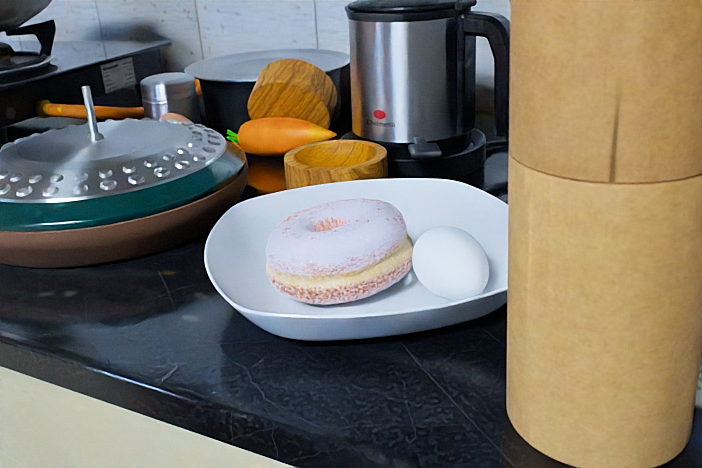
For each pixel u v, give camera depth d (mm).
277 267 438
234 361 404
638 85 239
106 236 509
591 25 237
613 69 239
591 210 261
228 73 848
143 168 544
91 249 513
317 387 376
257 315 378
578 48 242
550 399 305
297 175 597
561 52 247
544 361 300
